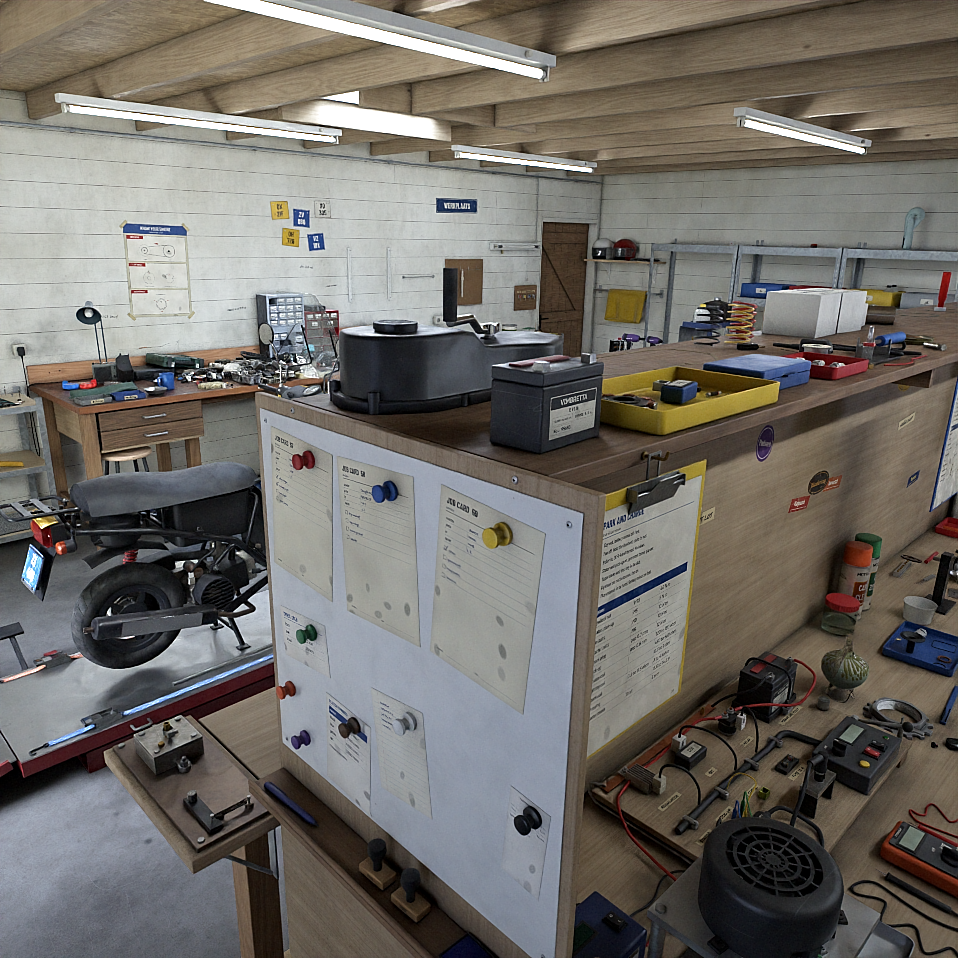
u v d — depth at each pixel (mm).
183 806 1297
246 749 1455
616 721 905
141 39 3103
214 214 5318
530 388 786
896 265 6318
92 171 4727
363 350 954
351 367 974
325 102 4389
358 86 3263
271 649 3212
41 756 2546
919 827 1284
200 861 1205
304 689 1148
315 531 1030
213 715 1555
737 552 1580
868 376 1314
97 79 3664
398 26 2145
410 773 983
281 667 1189
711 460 1407
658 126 4295
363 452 915
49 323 4754
